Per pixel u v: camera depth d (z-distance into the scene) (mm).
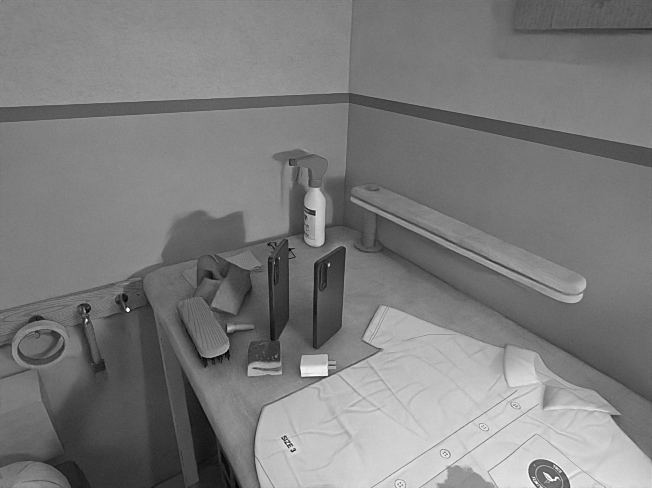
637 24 546
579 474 505
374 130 1045
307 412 576
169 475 1245
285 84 989
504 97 739
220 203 1010
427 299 849
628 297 642
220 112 928
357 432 549
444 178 892
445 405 595
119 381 1037
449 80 828
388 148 1017
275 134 1023
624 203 619
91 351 904
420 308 820
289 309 803
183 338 716
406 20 885
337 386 622
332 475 493
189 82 870
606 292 667
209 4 837
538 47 673
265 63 944
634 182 602
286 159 1066
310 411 578
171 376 1010
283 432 545
